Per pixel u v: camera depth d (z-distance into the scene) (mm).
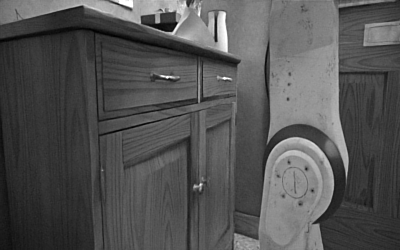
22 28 476
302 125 403
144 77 552
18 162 567
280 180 395
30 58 499
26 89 518
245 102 1390
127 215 539
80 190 455
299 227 383
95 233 449
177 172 721
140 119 551
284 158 388
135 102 528
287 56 419
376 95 1087
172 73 654
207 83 879
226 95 1084
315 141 382
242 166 1435
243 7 1345
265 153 445
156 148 614
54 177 495
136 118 538
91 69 424
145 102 560
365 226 1152
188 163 790
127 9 994
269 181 416
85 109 425
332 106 383
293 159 379
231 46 1401
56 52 452
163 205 659
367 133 1116
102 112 450
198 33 849
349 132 1151
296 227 385
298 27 390
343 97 1150
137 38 516
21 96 532
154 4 1156
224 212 1145
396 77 1044
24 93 524
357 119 1130
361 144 1131
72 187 467
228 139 1161
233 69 1150
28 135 532
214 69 933
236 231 1477
